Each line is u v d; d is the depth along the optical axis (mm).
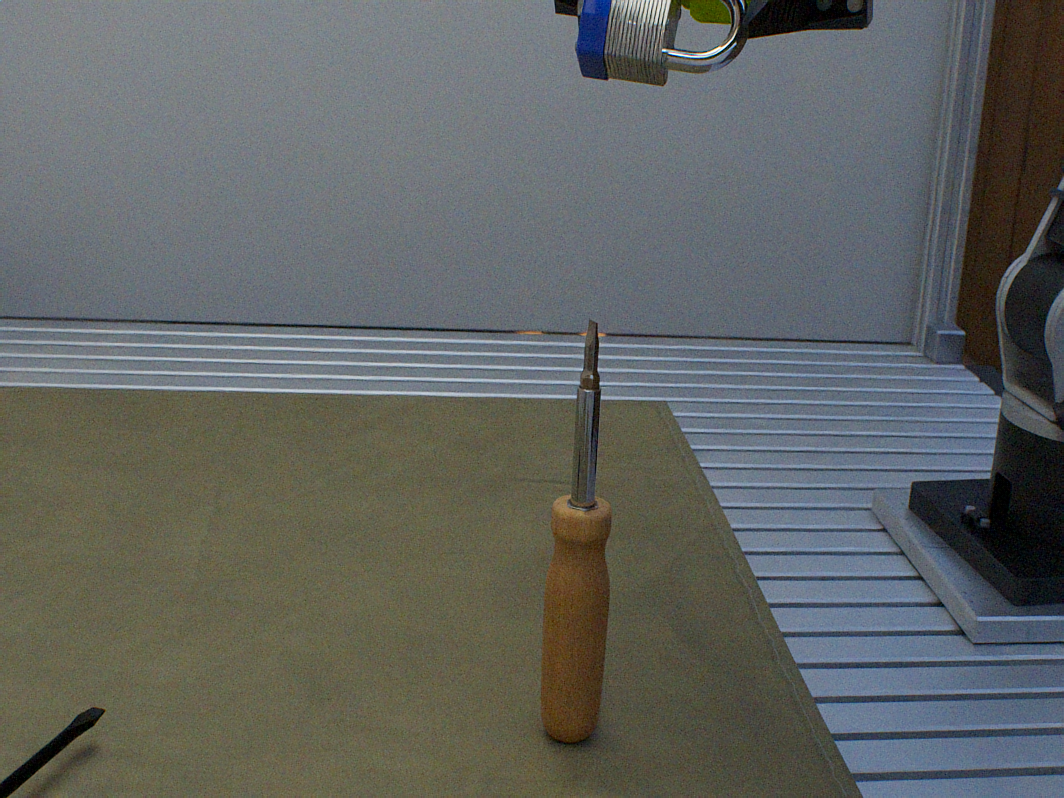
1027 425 858
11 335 1195
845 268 1338
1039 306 838
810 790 667
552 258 1295
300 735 678
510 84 1245
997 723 736
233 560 842
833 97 1289
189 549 849
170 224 1237
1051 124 2357
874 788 674
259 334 1247
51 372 1126
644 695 736
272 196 1243
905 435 1134
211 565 833
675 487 995
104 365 1143
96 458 966
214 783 637
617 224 1294
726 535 927
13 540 842
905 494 972
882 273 1344
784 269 1329
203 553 846
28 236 1222
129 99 1202
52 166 1209
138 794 624
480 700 720
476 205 1271
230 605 791
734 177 1297
